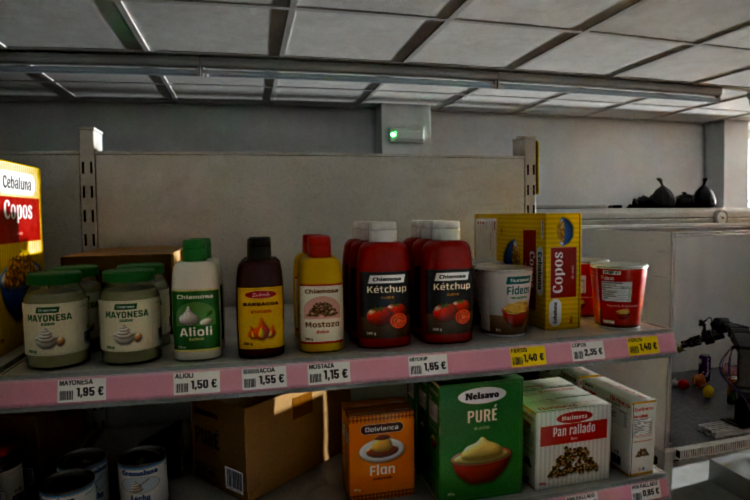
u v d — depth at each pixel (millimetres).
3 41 2123
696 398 2856
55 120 3271
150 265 782
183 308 707
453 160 1259
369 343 773
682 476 3108
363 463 810
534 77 2805
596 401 871
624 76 2870
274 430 851
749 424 2367
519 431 823
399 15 1962
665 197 3680
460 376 761
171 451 891
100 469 781
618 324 865
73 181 1074
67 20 1930
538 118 4026
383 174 1222
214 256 1146
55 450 911
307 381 712
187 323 709
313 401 925
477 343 797
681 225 3030
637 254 2412
